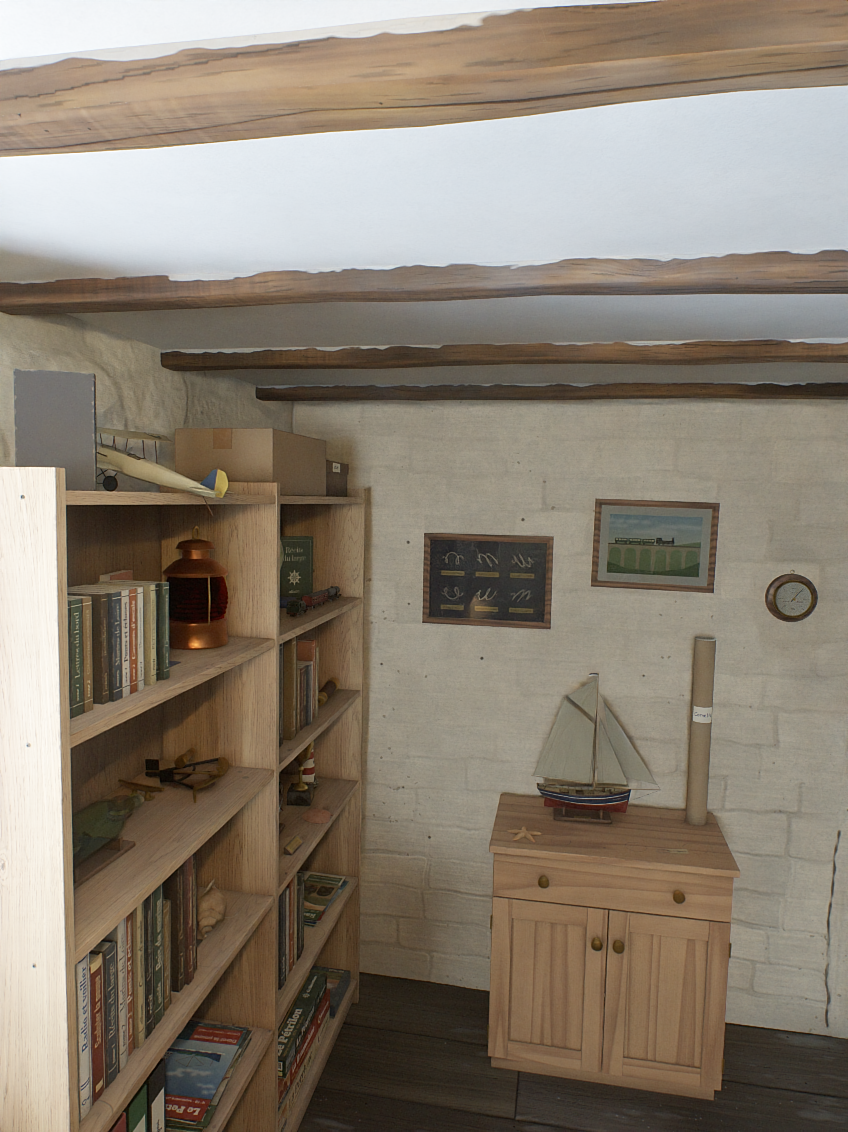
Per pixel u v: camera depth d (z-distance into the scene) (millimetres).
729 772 2568
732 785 2568
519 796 2669
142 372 1774
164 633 1372
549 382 2234
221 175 832
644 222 946
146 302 1238
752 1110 2243
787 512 2469
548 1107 2243
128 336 1697
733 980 2613
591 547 2594
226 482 1380
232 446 1828
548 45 539
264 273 1185
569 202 888
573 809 2535
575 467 2583
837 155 753
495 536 2617
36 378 1121
